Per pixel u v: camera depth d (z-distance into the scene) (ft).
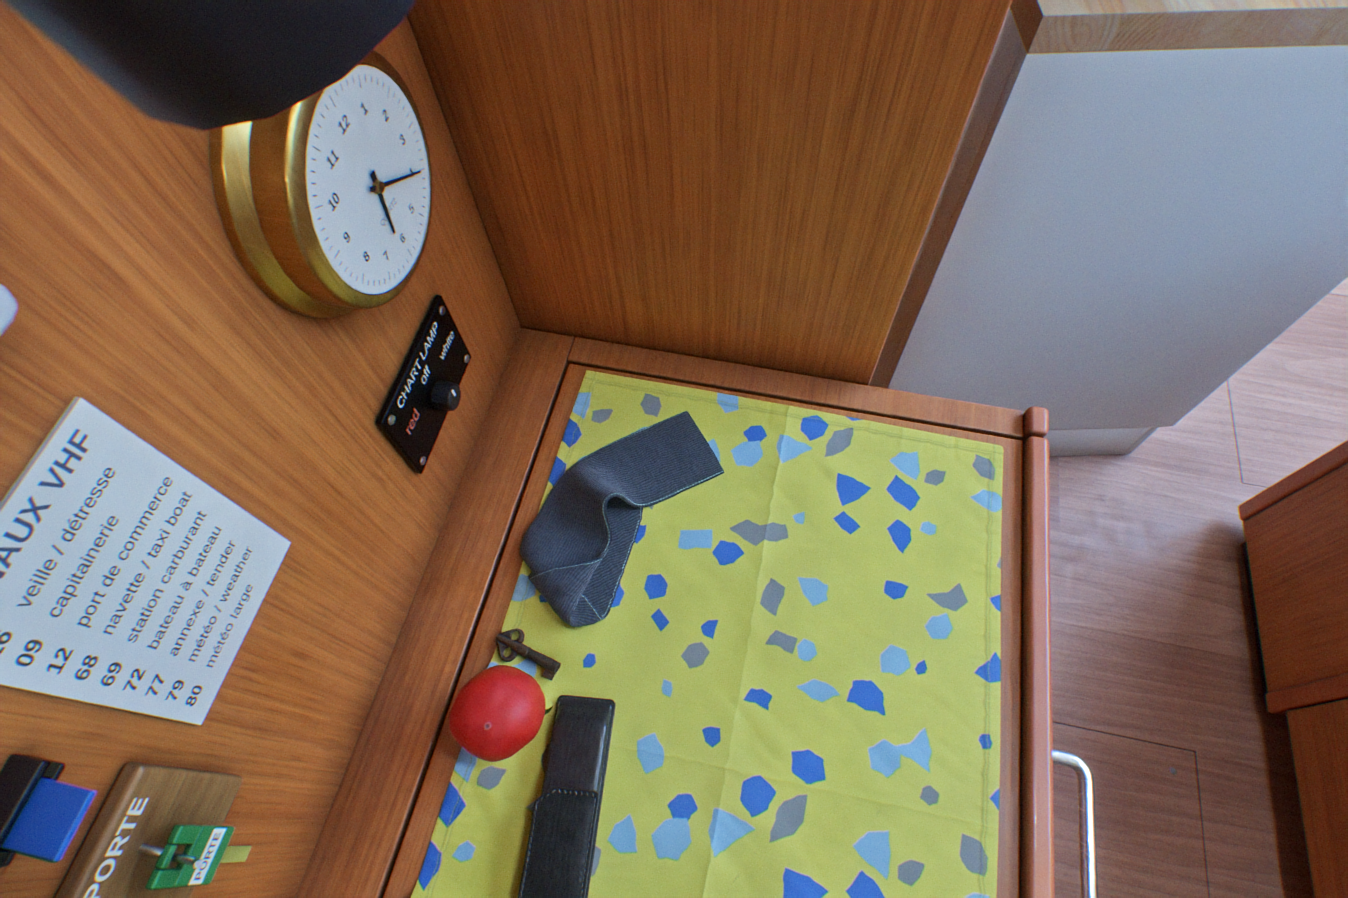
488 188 1.752
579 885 1.496
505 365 2.172
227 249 1.056
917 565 1.874
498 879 1.563
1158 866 3.849
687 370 2.161
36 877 0.934
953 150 1.402
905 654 1.769
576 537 1.897
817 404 2.117
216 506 1.115
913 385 4.105
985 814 1.607
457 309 1.801
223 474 1.128
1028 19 2.326
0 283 0.766
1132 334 3.726
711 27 1.286
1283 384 5.211
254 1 0.188
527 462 2.027
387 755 1.682
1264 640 4.194
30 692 0.881
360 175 1.164
